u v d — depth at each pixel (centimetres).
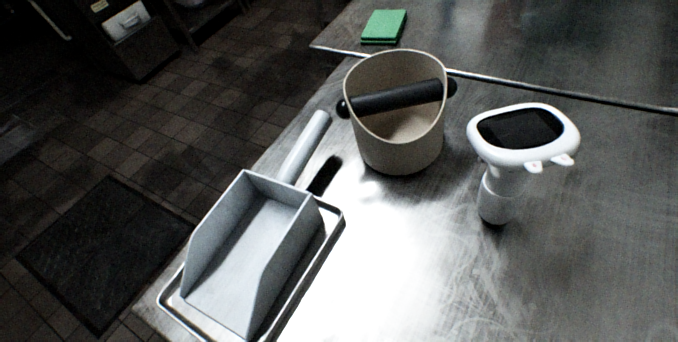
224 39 245.3
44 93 243.7
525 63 51.1
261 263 37.4
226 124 183.3
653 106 41.9
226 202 38.4
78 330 124.2
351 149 46.6
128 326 121.5
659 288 29.7
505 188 29.6
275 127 174.2
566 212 35.4
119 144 189.9
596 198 35.8
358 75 41.0
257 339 32.9
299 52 215.1
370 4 71.5
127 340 118.3
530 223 35.4
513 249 34.1
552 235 34.2
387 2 70.7
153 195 160.1
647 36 49.8
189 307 36.3
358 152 46.0
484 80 51.2
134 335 119.0
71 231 155.0
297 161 39.4
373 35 60.7
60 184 177.6
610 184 36.5
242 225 41.0
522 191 30.6
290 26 239.0
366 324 32.2
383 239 37.4
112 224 153.1
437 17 63.6
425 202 39.3
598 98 44.4
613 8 55.4
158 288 38.7
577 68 48.4
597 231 33.6
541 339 28.9
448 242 35.8
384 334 31.4
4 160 200.3
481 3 63.8
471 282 32.8
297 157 39.5
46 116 223.2
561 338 28.7
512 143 25.3
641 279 30.3
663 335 27.6
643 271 30.7
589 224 34.2
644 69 45.9
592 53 49.7
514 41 54.9
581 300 30.2
